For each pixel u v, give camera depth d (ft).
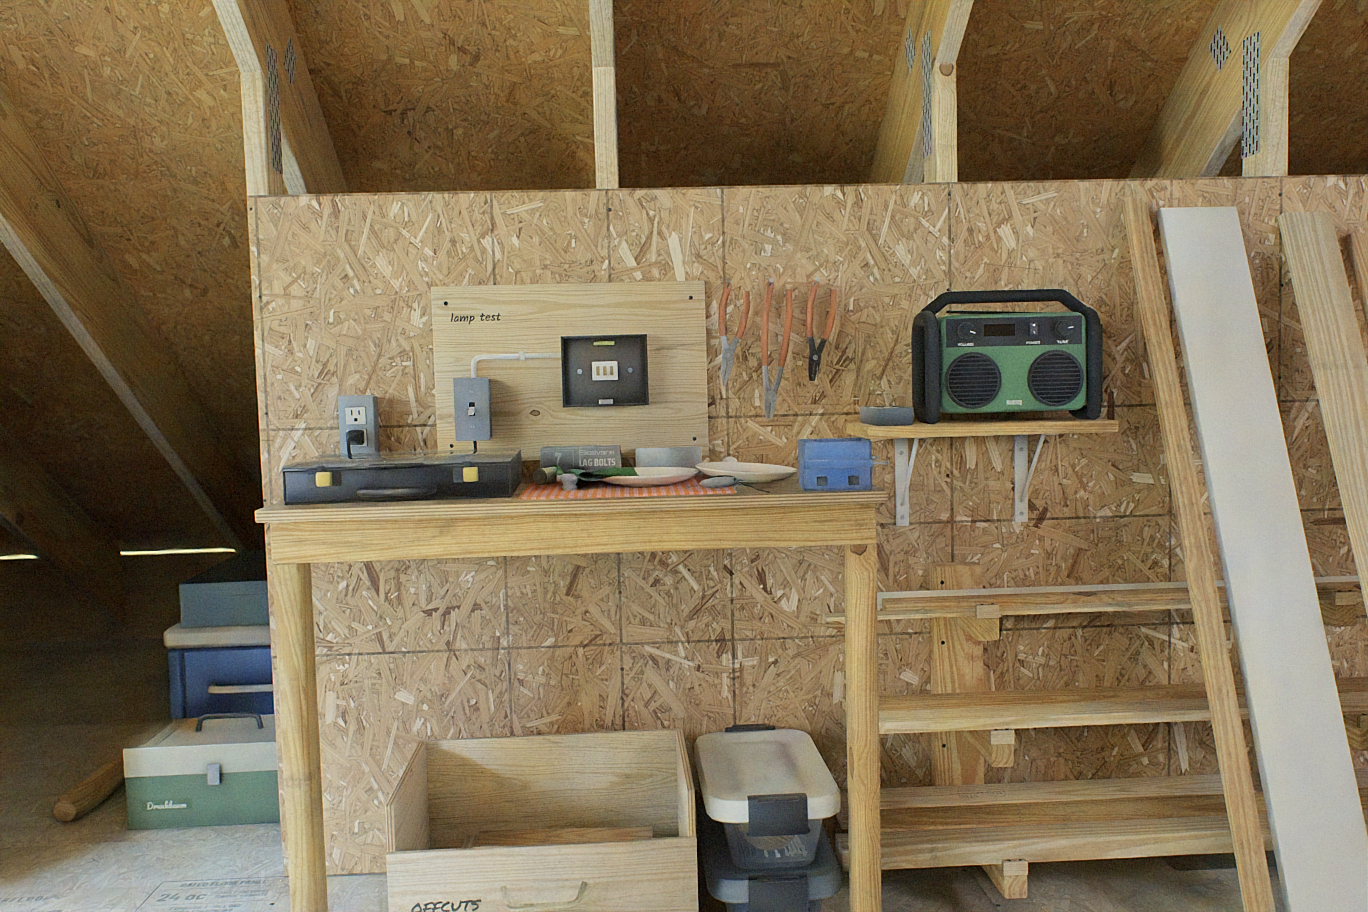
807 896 5.693
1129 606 6.295
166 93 7.568
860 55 7.577
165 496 12.353
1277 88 6.780
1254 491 6.197
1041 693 6.699
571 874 5.591
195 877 6.860
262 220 6.513
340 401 6.441
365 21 7.150
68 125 7.765
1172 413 6.294
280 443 6.608
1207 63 7.477
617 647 6.791
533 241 6.596
